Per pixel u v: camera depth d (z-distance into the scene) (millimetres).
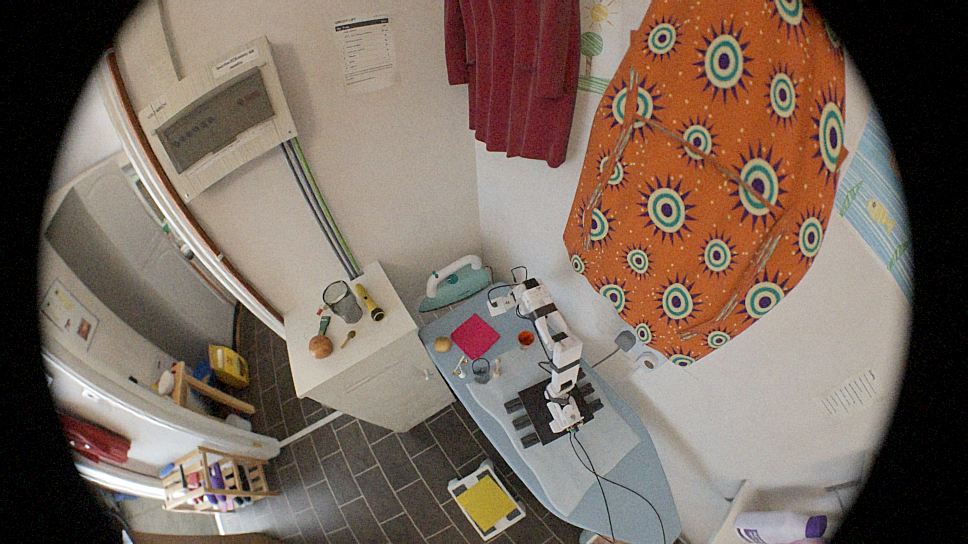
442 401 1216
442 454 1217
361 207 655
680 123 210
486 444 1248
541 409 567
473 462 1182
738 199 192
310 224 583
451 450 1232
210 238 396
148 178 197
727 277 248
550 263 743
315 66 338
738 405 314
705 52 120
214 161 275
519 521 936
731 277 244
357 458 1183
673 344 392
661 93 204
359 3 280
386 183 656
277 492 946
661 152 256
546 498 445
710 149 191
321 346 550
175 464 481
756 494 233
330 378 543
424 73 493
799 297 169
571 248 545
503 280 1088
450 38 368
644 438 502
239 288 513
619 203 373
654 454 466
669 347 404
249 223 459
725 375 340
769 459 222
